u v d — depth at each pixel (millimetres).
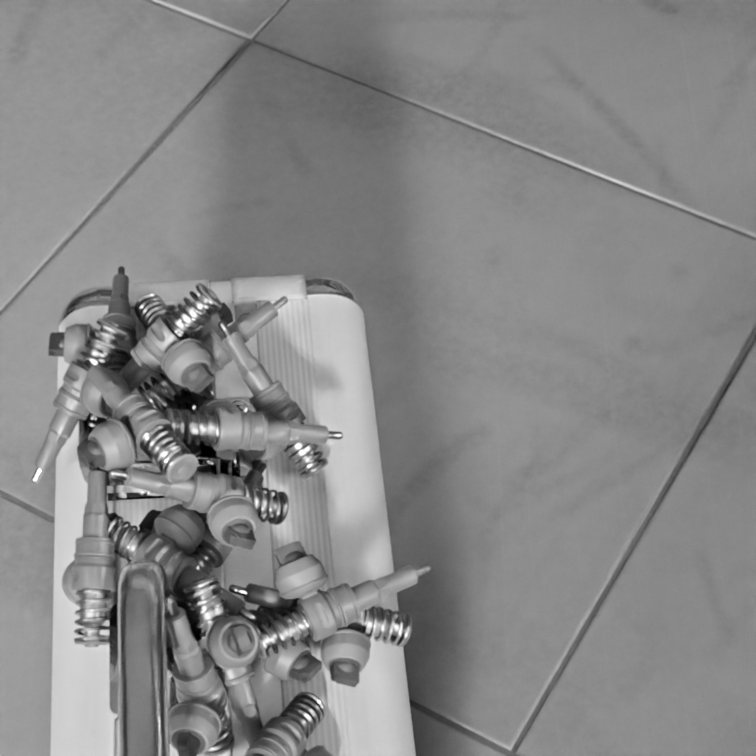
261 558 449
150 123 1089
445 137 1080
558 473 928
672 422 948
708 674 855
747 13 1149
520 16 1148
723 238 1029
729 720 840
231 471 464
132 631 373
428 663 860
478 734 839
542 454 936
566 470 929
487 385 964
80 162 1069
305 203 1047
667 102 1098
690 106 1096
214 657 401
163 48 1131
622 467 930
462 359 975
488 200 1048
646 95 1102
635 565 893
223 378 485
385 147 1075
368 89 1106
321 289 504
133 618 375
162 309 490
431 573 891
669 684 852
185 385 448
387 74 1115
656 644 865
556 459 934
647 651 863
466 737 837
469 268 1015
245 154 1072
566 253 1022
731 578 888
